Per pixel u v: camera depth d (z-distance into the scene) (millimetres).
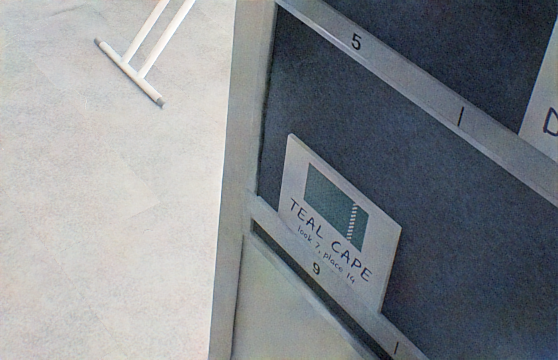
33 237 2045
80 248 2031
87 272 1974
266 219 768
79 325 1855
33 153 2282
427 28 565
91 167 2260
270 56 717
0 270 1956
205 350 1833
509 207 556
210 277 1996
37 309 1878
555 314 552
